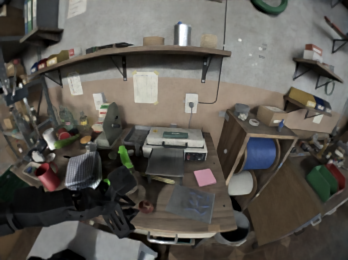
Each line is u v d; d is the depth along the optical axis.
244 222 0.765
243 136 0.499
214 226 0.314
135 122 0.803
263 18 0.418
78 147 0.589
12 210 0.054
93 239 0.291
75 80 0.636
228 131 0.677
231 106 0.719
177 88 0.677
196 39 0.530
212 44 0.429
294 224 0.405
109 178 0.210
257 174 0.789
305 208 0.375
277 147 0.573
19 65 0.440
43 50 0.479
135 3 0.419
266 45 0.502
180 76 0.640
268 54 0.528
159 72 0.631
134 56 0.582
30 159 0.402
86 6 0.381
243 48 0.533
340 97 0.551
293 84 0.597
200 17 0.465
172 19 0.476
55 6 0.299
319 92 0.584
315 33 0.365
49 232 0.236
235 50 0.544
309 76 0.542
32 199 0.092
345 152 0.575
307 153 0.599
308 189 0.392
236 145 0.562
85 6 0.380
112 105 0.612
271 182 0.719
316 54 0.350
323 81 0.530
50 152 0.513
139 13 0.453
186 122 0.791
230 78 0.629
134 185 0.219
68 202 0.132
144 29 0.504
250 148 0.585
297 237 0.628
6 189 0.429
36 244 0.164
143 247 0.352
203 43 0.436
